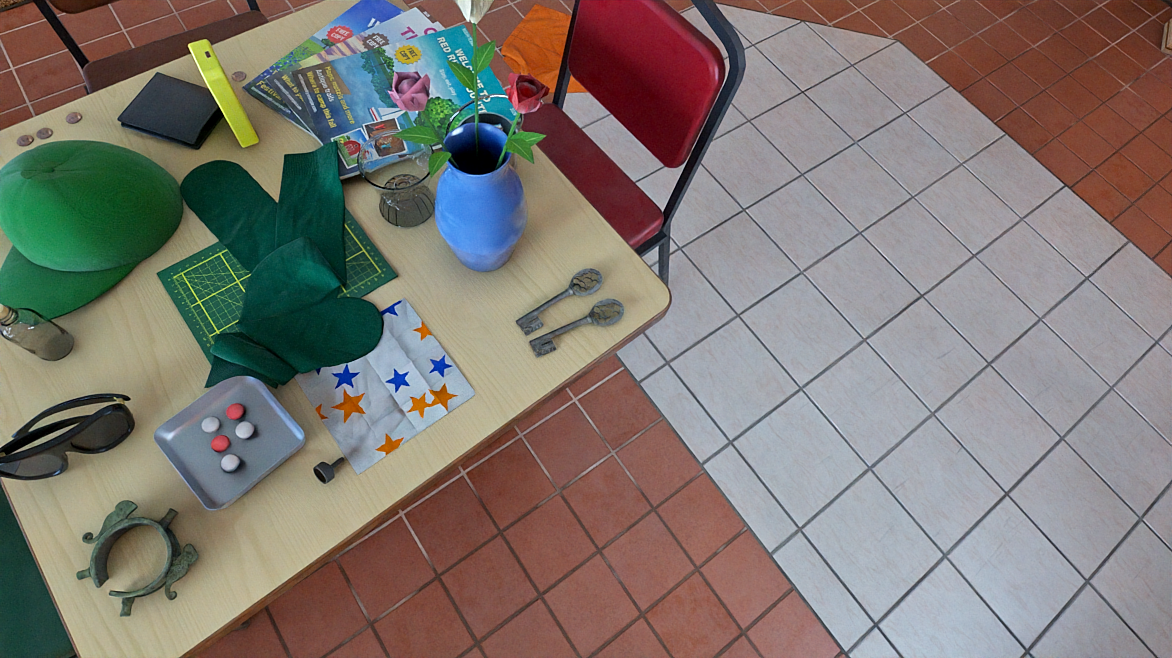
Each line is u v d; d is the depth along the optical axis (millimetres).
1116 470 1600
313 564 660
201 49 772
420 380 755
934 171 1983
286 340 743
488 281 824
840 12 2274
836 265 1789
